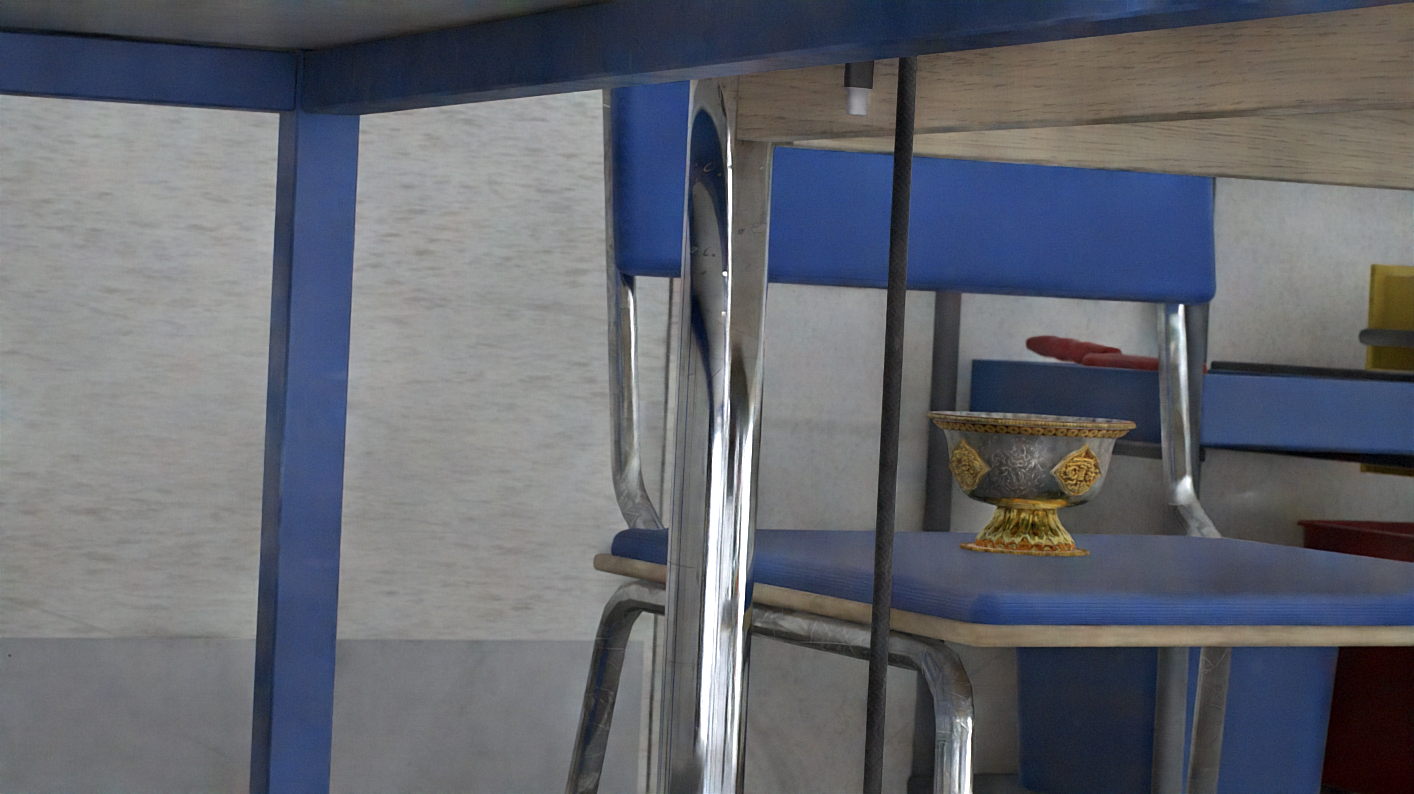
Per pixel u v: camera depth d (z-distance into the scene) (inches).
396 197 123.03
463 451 124.46
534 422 125.53
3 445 117.71
